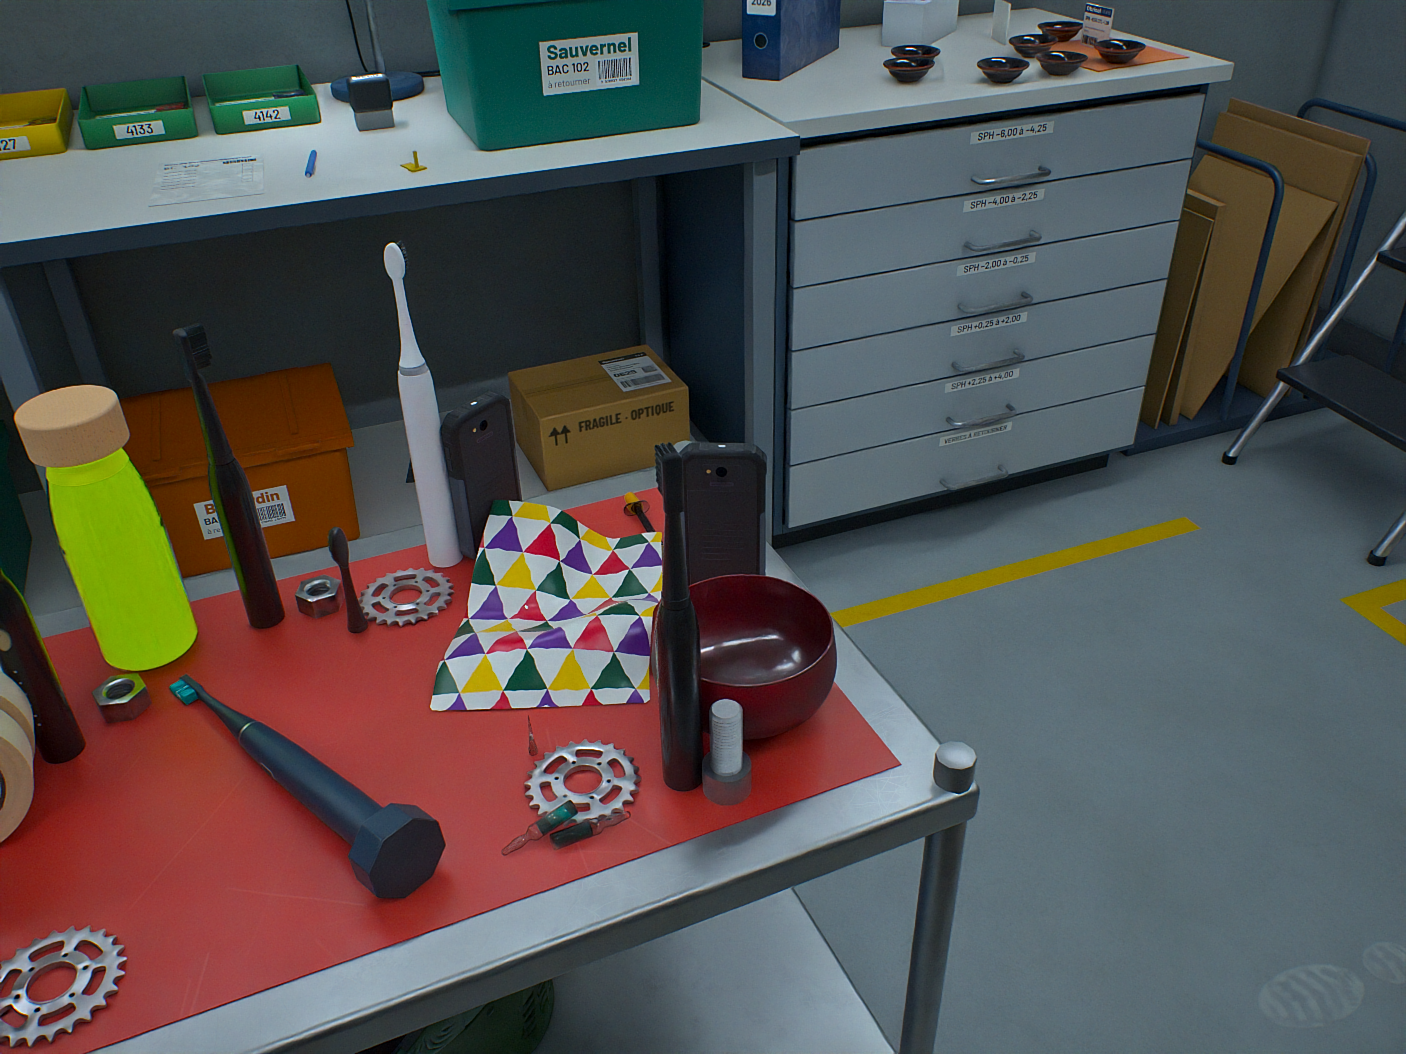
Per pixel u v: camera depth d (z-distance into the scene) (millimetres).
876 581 2348
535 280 2515
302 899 661
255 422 2031
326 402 2088
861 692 797
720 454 813
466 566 928
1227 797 1851
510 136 1754
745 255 1948
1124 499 2581
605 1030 981
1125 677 2092
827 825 699
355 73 2176
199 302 2281
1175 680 2083
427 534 913
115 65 2028
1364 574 2332
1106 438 2532
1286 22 2903
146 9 2003
